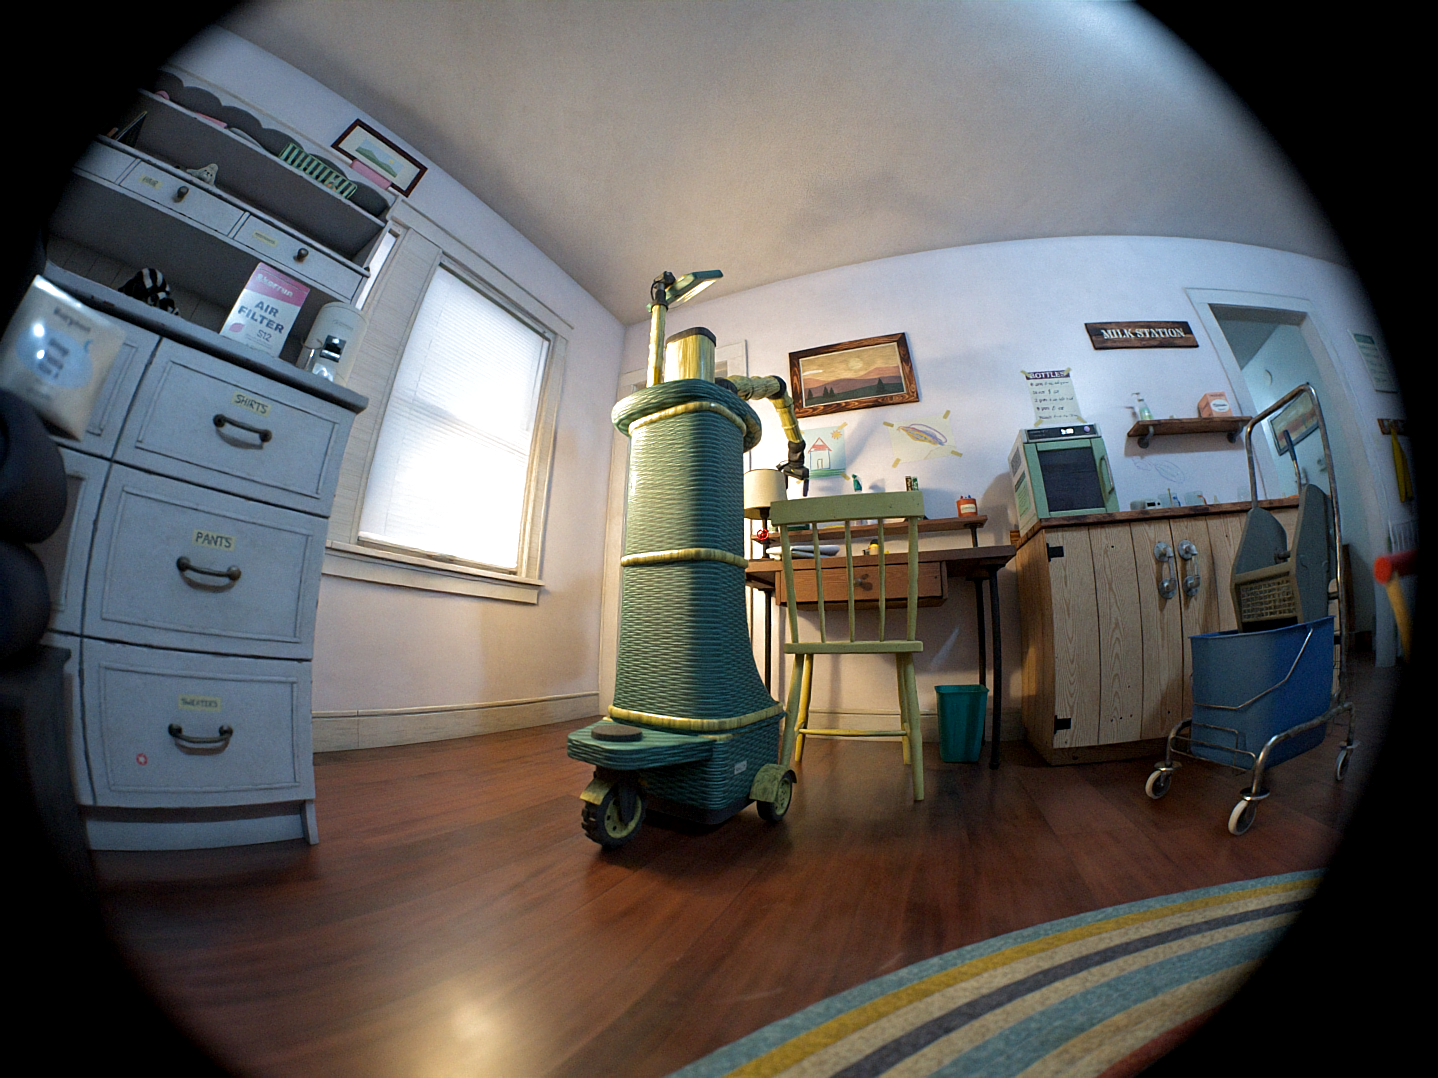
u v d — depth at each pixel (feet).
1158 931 0.802
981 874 1.862
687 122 4.549
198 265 1.985
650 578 3.355
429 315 5.167
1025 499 4.644
